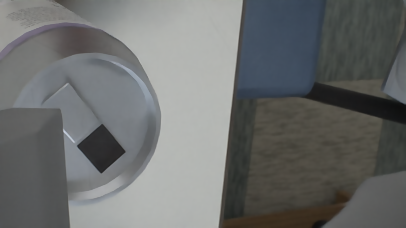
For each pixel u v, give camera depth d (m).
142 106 0.273
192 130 0.426
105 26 0.383
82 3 0.374
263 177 1.423
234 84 0.430
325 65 1.408
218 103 0.428
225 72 0.424
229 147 0.443
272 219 1.385
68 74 0.256
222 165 0.443
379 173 1.559
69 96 0.257
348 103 0.772
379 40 1.449
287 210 1.475
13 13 0.293
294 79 0.787
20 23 0.278
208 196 0.445
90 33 0.266
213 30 0.412
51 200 0.160
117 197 0.417
